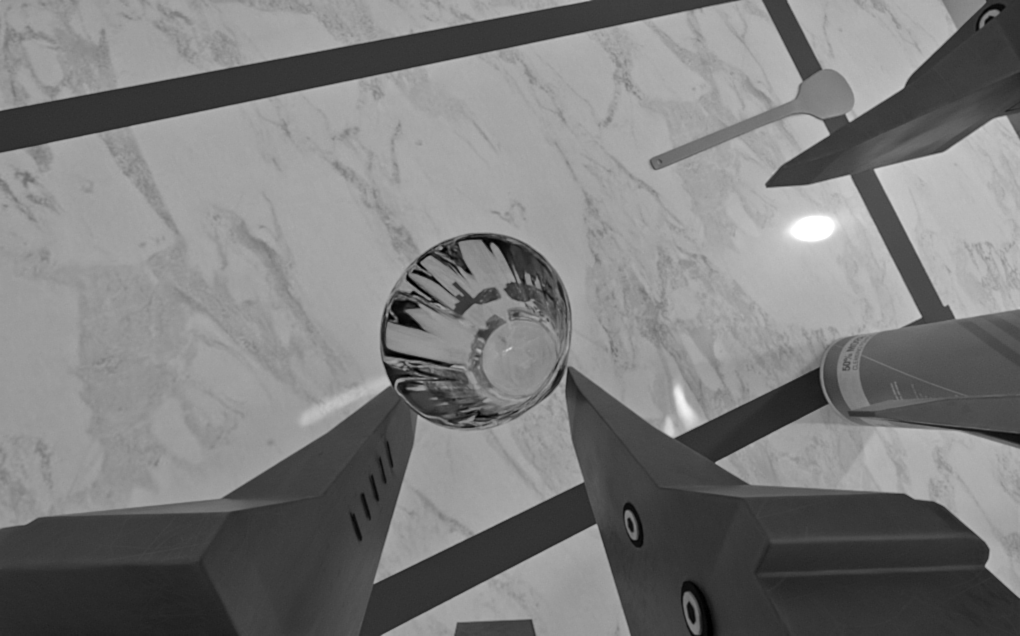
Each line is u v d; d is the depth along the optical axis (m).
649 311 0.288
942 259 0.344
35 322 0.221
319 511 0.068
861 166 0.131
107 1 0.257
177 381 0.228
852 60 0.366
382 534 0.097
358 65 0.280
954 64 0.108
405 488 0.240
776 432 0.289
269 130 0.262
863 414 0.106
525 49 0.306
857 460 0.297
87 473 0.214
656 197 0.305
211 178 0.250
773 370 0.297
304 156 0.263
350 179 0.265
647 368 0.280
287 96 0.268
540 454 0.257
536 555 0.246
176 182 0.246
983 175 0.371
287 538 0.060
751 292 0.305
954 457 0.312
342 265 0.255
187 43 0.262
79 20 0.252
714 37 0.342
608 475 0.093
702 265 0.302
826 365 0.299
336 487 0.073
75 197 0.235
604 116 0.309
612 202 0.297
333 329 0.248
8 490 0.207
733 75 0.338
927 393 0.237
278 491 0.070
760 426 0.287
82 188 0.236
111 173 0.241
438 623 0.231
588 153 0.301
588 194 0.295
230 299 0.240
